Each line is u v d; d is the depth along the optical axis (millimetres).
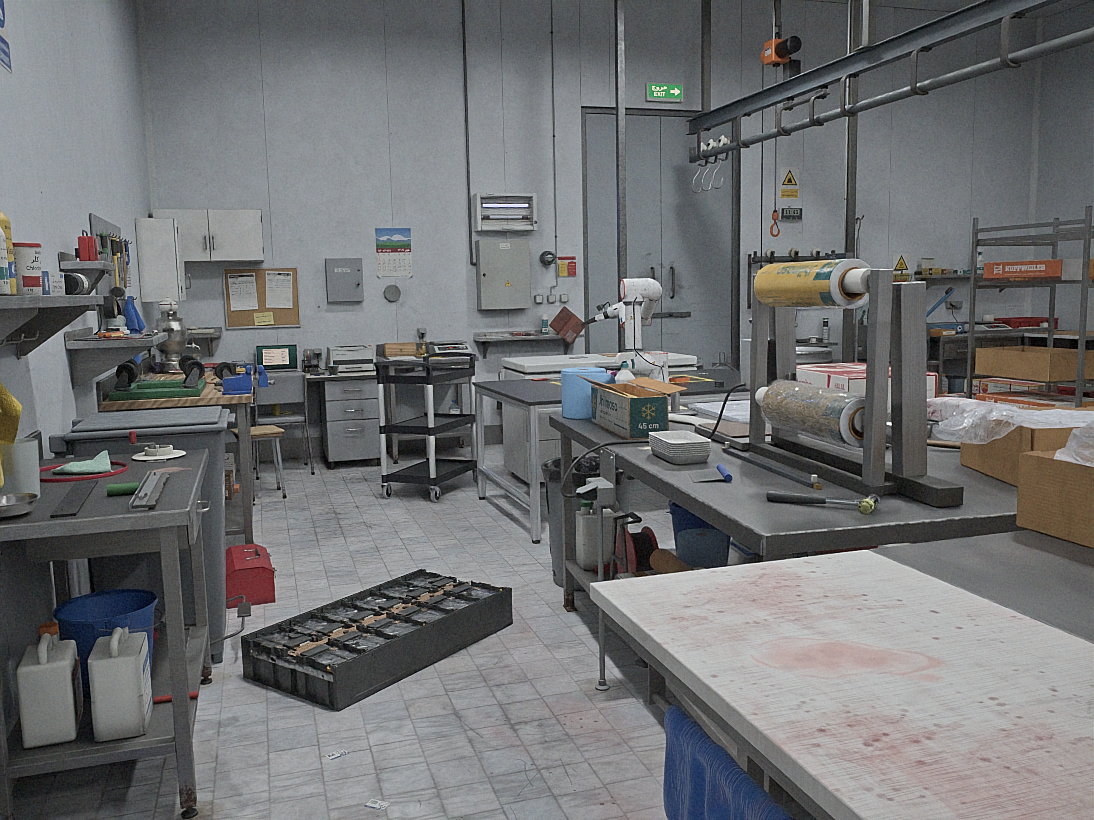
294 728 2975
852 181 6902
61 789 2637
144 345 3797
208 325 7527
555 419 3866
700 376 6124
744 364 3003
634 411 3265
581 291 8437
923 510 2175
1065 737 1087
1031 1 4466
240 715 3076
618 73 7074
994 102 9520
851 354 7075
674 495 2521
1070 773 1008
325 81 7575
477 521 5587
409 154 7842
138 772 2722
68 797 2593
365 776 2670
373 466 7431
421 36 7759
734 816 1249
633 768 2681
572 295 8416
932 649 1355
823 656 1337
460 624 3580
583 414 3795
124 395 4434
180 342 6128
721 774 1283
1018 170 9707
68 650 2504
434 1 7757
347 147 7686
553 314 8384
